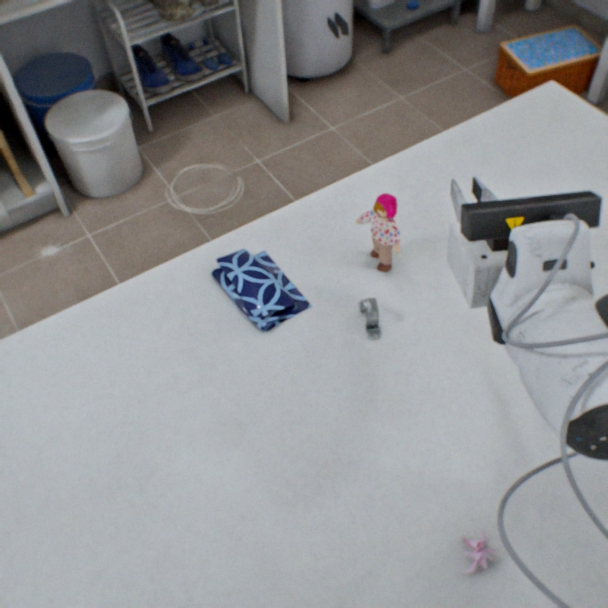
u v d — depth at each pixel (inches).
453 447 33.95
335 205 44.93
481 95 103.72
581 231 22.81
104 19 94.72
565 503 31.97
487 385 36.06
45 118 94.15
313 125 100.89
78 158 87.49
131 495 33.09
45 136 97.34
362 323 38.90
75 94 90.90
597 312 21.70
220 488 33.13
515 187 45.29
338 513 32.12
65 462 34.32
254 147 98.32
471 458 33.55
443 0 112.17
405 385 36.26
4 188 88.01
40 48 97.31
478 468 33.22
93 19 98.72
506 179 45.80
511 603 29.36
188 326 39.28
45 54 98.27
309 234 43.40
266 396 36.20
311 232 43.50
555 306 22.50
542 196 24.81
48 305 81.70
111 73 105.54
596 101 100.66
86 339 39.00
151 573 30.77
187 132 101.09
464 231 24.76
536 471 21.48
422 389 36.07
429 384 36.24
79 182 91.44
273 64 95.78
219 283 40.74
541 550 30.69
